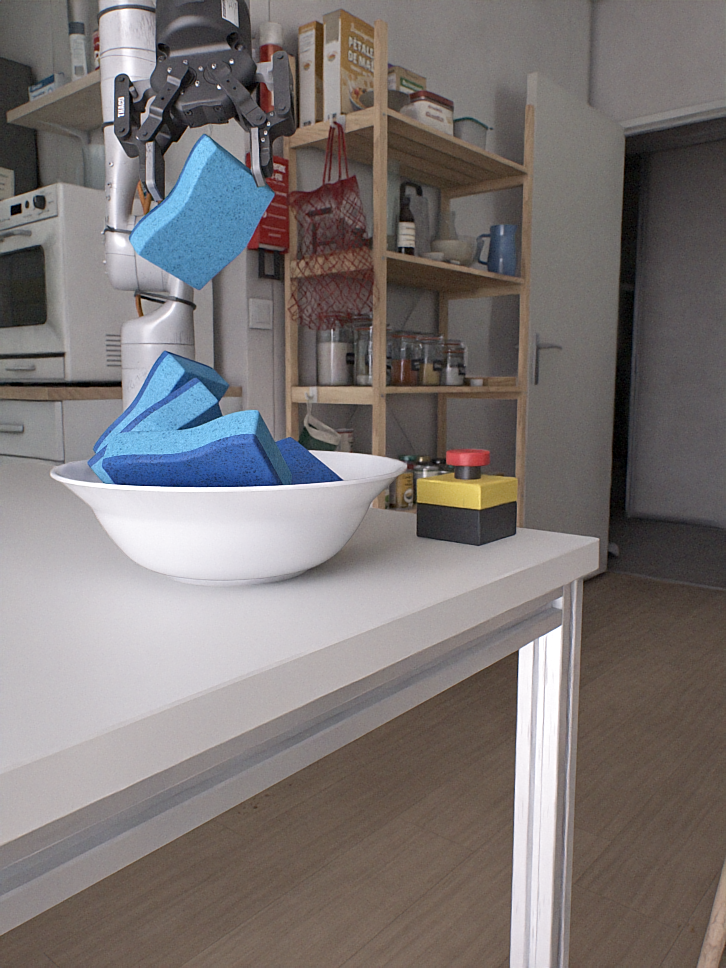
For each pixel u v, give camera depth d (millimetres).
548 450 3159
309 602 503
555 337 3125
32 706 342
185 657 402
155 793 354
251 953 1250
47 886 315
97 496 492
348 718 462
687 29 3283
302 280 2274
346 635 438
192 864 1480
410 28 2557
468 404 3012
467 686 2346
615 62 3489
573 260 3191
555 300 3099
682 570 3792
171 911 1349
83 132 2518
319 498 491
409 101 2144
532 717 716
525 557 632
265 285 2166
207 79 594
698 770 1842
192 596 516
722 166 4641
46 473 1197
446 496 690
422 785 1771
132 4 890
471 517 676
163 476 474
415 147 2234
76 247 1784
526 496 3048
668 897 1388
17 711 336
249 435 450
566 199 3101
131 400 965
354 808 1675
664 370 4972
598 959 1239
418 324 2723
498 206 3061
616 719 2119
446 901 1376
